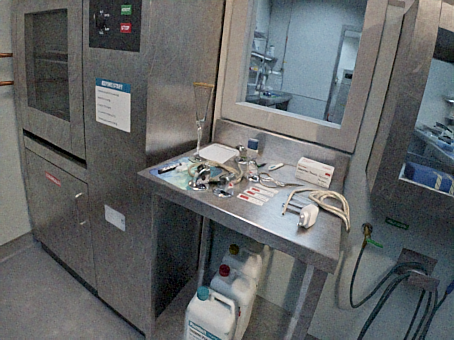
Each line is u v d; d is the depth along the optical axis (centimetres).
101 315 132.1
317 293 62.4
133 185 94.8
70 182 117.1
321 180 91.8
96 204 110.1
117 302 122.7
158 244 109.6
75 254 132.7
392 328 107.1
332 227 67.1
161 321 111.7
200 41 101.1
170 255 122.0
